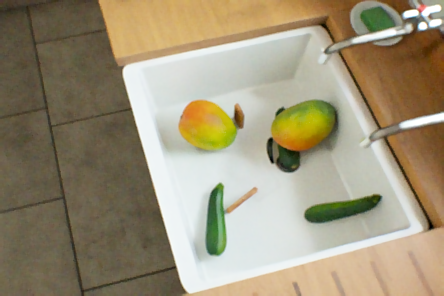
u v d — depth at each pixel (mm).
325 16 991
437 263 761
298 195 1084
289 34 1012
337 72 969
